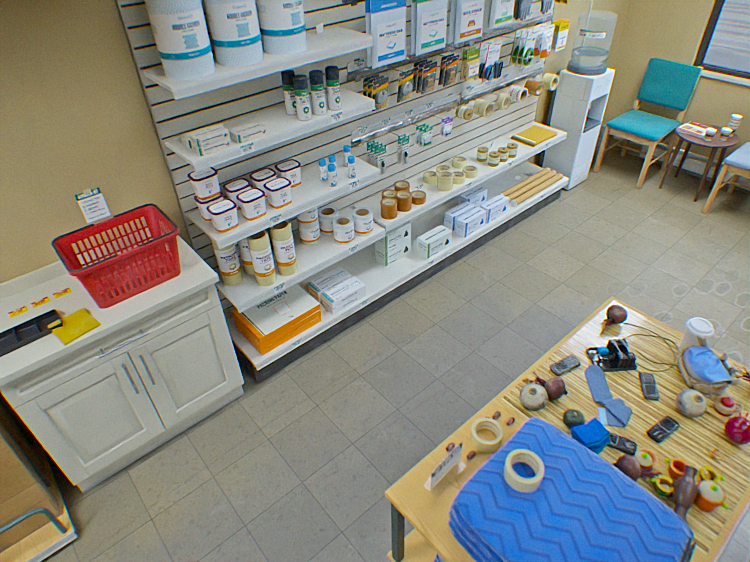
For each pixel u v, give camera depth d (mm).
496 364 2886
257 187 2516
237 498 2315
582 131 4019
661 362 1942
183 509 2282
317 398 2741
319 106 2380
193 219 2431
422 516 1513
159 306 2056
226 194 2459
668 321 3108
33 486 2073
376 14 2444
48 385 1924
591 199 4252
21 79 1808
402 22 2549
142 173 2254
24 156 1924
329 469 2414
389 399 2721
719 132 4048
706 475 1545
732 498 1521
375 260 3360
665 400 1806
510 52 3544
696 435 1692
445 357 2940
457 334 3081
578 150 4127
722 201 4164
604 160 4795
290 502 2293
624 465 1539
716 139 3950
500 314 3205
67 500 2331
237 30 1970
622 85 4669
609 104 4839
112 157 2138
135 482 2391
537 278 3469
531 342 3010
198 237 2575
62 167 2029
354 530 2186
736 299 3241
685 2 4013
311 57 2200
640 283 3394
